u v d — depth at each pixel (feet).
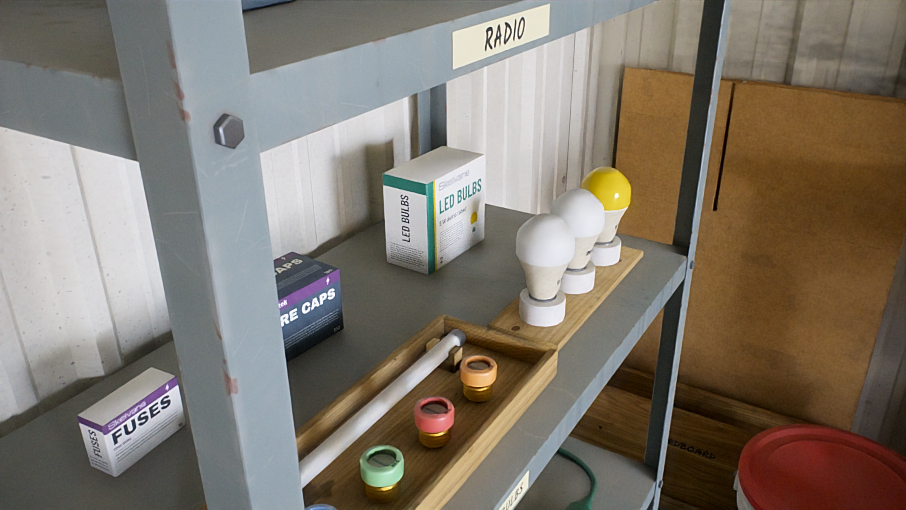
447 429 2.000
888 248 4.575
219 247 0.889
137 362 2.444
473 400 2.176
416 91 1.174
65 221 2.157
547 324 2.574
